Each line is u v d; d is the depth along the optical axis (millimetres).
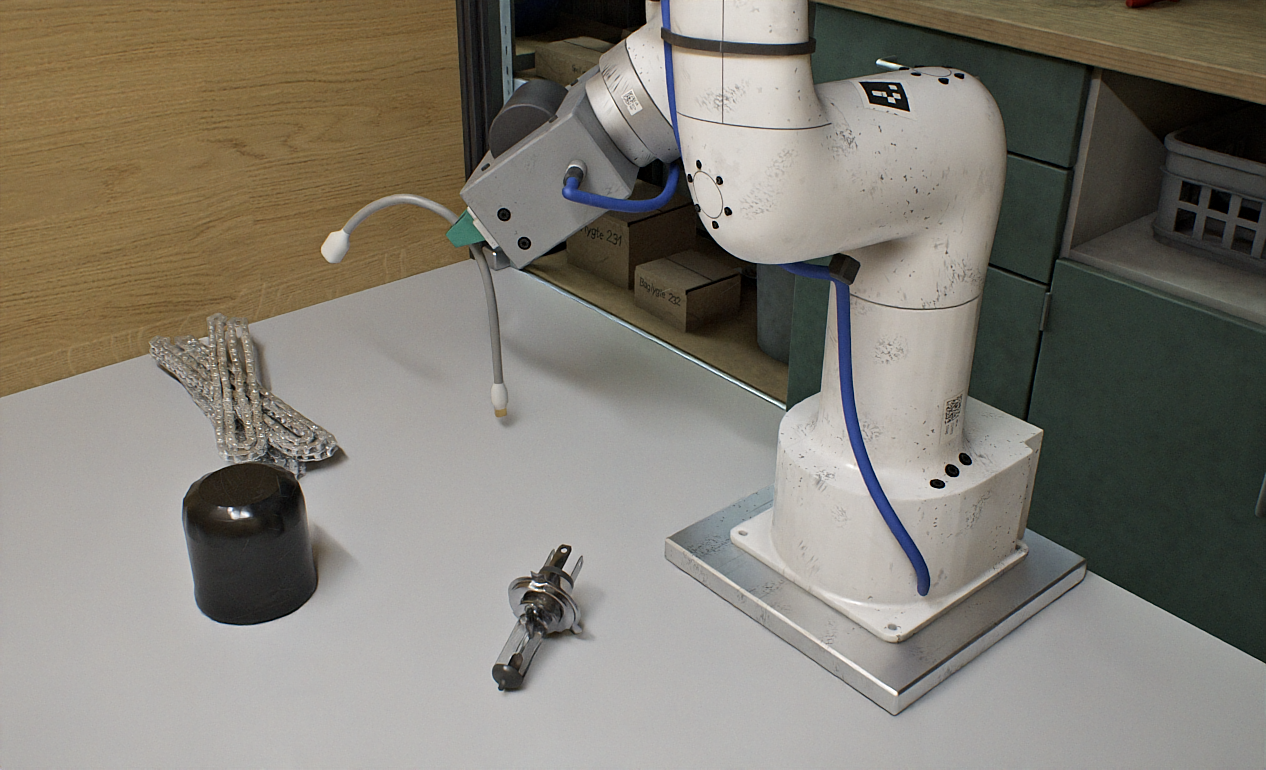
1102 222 1594
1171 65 1354
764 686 668
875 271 638
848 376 645
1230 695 668
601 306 2594
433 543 775
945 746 632
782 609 700
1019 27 1477
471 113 1092
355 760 616
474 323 1047
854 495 668
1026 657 692
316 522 792
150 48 906
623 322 2540
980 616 698
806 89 538
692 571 746
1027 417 1672
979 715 652
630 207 723
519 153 737
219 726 635
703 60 543
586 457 866
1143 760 626
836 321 668
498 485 833
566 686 665
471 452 869
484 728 637
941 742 634
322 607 719
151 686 659
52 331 932
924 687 659
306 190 1030
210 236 989
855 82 595
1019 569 736
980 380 1702
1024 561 743
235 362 917
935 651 671
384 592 732
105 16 878
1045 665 687
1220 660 693
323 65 1000
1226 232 1512
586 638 699
